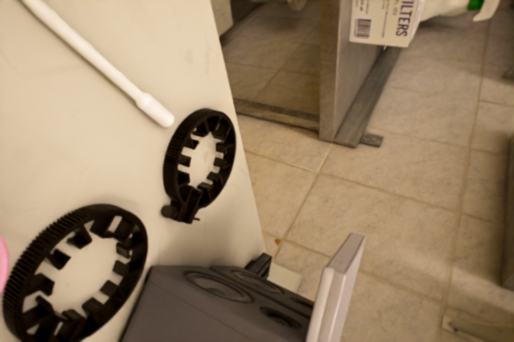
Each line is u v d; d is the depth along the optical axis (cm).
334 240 64.9
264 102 100.5
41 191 19.1
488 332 47.4
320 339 23.8
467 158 74.3
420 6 64.1
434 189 69.7
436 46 108.2
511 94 86.7
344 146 82.4
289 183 76.7
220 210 39.3
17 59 16.1
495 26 111.6
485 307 52.8
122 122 22.8
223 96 33.0
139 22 21.7
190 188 30.2
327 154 81.6
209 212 37.1
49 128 18.4
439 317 52.8
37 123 17.8
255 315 26.5
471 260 58.2
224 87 32.7
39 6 15.6
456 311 53.1
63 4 17.2
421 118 85.4
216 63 30.5
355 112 88.1
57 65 17.9
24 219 18.6
